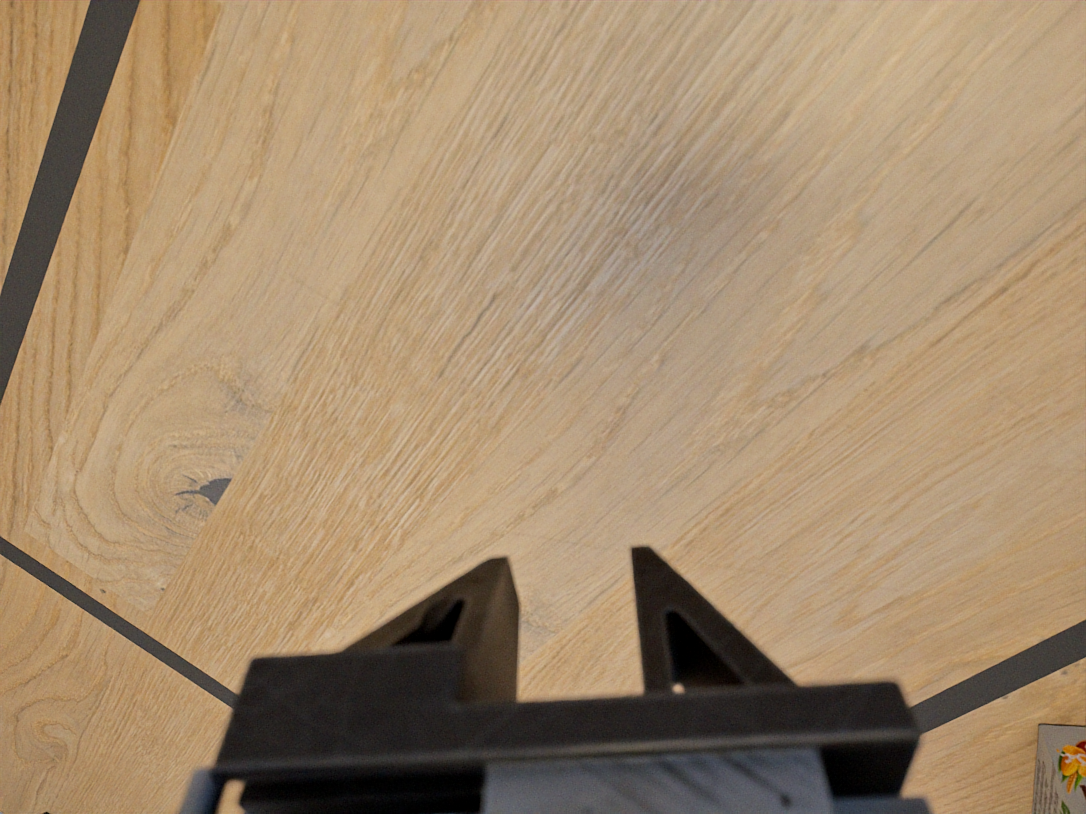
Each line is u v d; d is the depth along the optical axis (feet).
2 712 2.383
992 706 1.390
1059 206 0.965
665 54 0.992
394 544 1.571
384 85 1.104
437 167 1.145
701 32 0.969
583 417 1.301
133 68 1.189
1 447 1.734
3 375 1.612
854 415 1.175
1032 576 1.237
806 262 1.079
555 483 1.387
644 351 1.211
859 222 1.034
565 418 1.311
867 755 0.294
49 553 1.894
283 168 1.210
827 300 1.098
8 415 1.673
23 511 1.834
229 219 1.282
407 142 1.138
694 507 1.336
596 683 1.627
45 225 1.385
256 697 0.331
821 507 1.272
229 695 2.007
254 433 1.514
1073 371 1.061
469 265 1.213
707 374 1.203
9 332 1.544
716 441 1.259
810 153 1.007
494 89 1.068
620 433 1.299
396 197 1.186
